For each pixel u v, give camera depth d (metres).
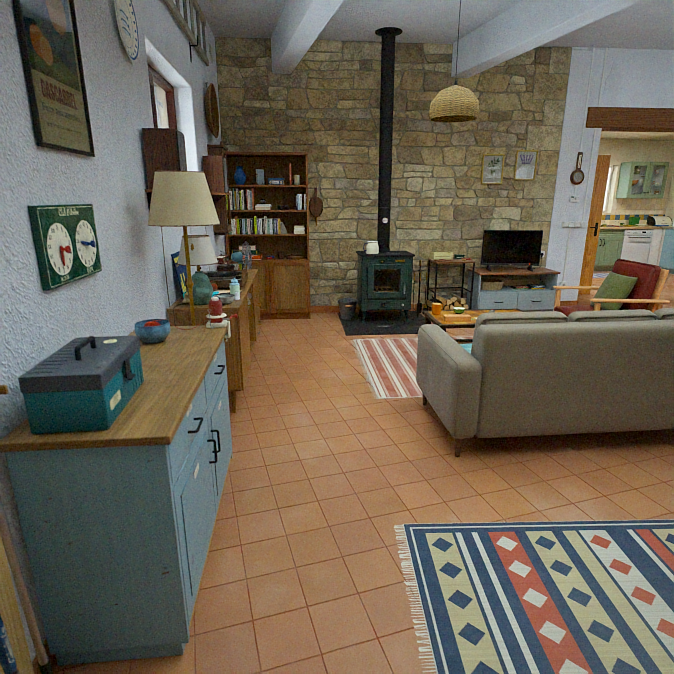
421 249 6.115
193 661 1.535
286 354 4.550
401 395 3.597
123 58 2.358
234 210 5.462
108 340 1.583
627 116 5.861
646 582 1.846
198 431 1.603
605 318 2.673
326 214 5.867
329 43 5.344
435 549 2.019
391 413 3.302
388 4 4.368
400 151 5.748
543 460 2.710
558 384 2.607
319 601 1.763
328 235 5.942
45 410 1.292
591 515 2.240
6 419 1.340
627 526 2.161
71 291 1.747
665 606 1.737
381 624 1.668
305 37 4.168
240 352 3.101
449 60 5.512
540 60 5.609
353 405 3.429
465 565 1.931
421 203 5.944
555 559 1.963
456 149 5.803
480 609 1.725
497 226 6.118
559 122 5.821
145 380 1.698
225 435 2.369
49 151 1.616
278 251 5.705
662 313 2.728
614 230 9.409
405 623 1.672
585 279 7.294
